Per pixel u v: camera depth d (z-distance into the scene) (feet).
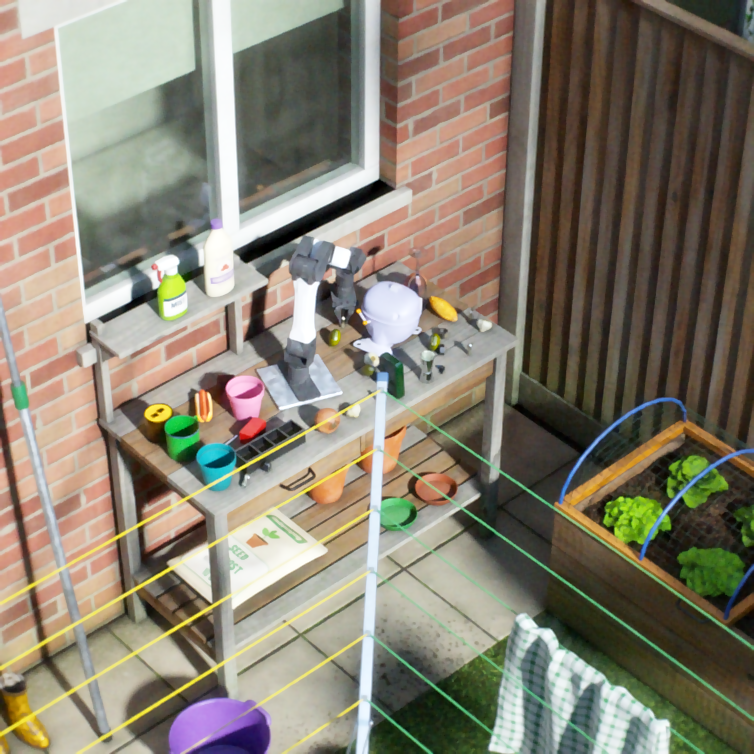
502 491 21.930
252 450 18.031
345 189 19.958
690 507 19.780
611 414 21.900
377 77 19.452
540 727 13.482
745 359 19.793
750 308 19.405
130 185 23.094
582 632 20.105
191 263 18.884
